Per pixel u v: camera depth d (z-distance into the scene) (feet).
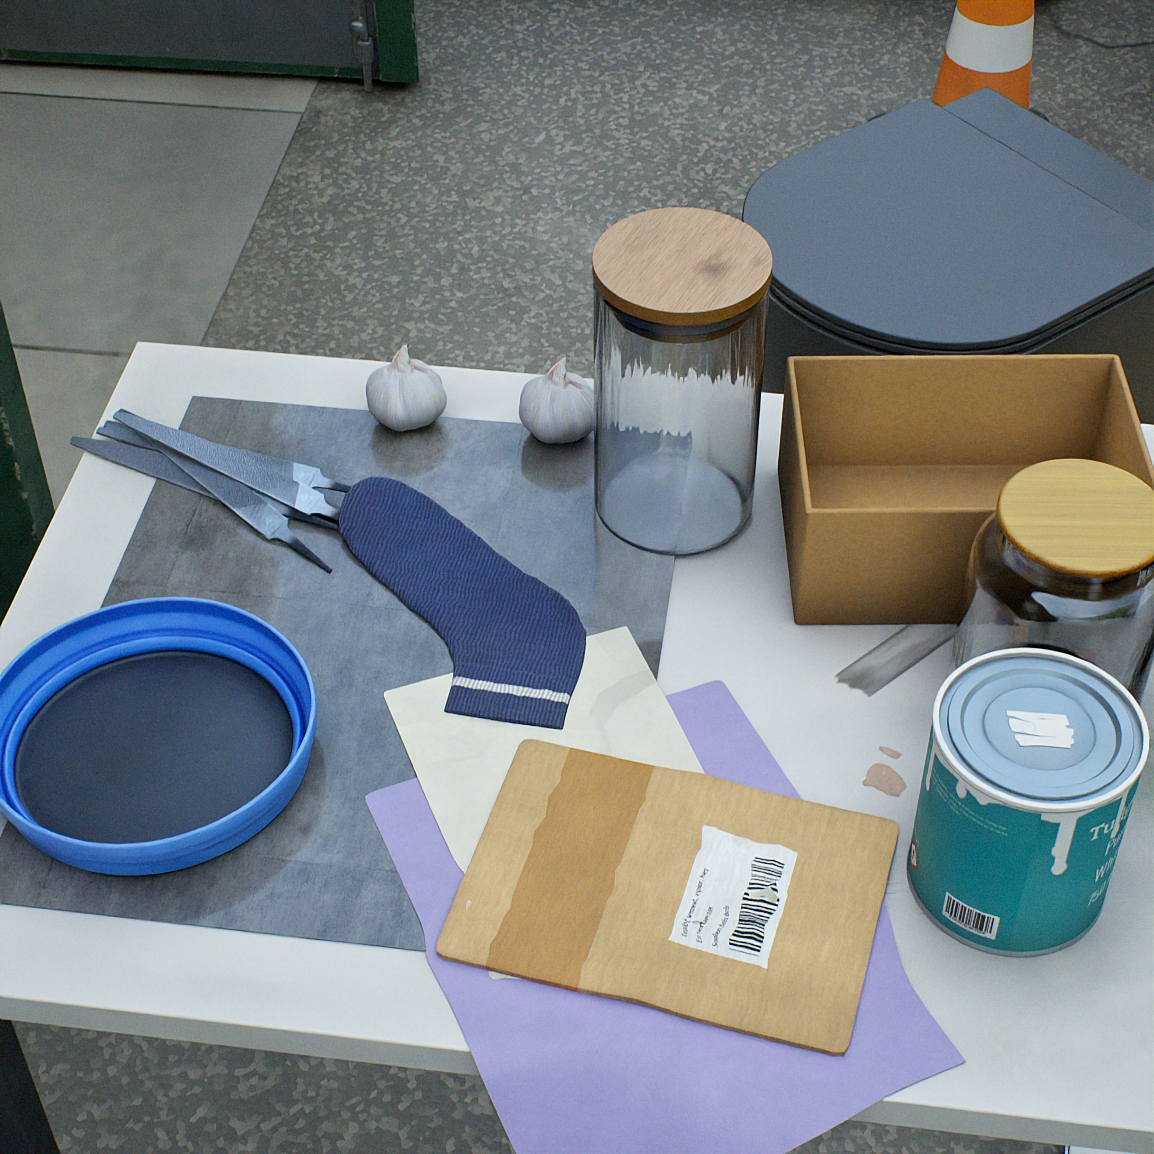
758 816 3.467
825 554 3.689
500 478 4.127
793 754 3.591
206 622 3.747
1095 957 3.275
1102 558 3.245
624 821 3.458
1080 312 6.290
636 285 3.577
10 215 9.122
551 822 3.457
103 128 9.647
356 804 3.511
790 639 3.796
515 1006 3.212
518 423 4.253
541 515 4.045
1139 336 6.592
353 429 4.242
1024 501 3.345
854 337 6.229
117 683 3.706
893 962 3.267
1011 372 3.958
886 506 4.043
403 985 3.245
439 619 3.818
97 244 8.953
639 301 3.543
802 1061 3.135
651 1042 3.158
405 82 9.828
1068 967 3.261
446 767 3.566
